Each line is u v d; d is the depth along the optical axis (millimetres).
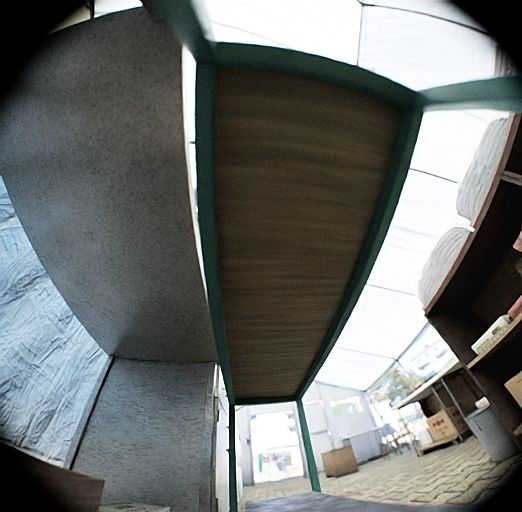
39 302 572
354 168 302
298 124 256
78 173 333
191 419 614
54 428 501
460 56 1065
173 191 405
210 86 191
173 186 399
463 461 646
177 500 372
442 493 427
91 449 426
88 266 480
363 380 4790
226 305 456
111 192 378
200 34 114
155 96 284
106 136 305
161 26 203
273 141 268
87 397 787
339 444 3839
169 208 427
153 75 258
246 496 1715
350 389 5151
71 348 746
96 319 615
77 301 553
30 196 324
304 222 354
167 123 320
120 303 579
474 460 560
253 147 270
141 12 177
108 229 429
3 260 410
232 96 223
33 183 310
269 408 4686
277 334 546
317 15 1048
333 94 230
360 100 236
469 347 762
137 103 283
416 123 231
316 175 305
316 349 626
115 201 392
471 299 1002
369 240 377
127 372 728
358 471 2190
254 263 395
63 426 560
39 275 586
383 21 1184
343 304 484
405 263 2731
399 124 257
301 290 454
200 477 439
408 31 1153
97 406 566
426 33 1087
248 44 164
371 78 194
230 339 537
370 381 4752
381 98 228
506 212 606
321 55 177
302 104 238
